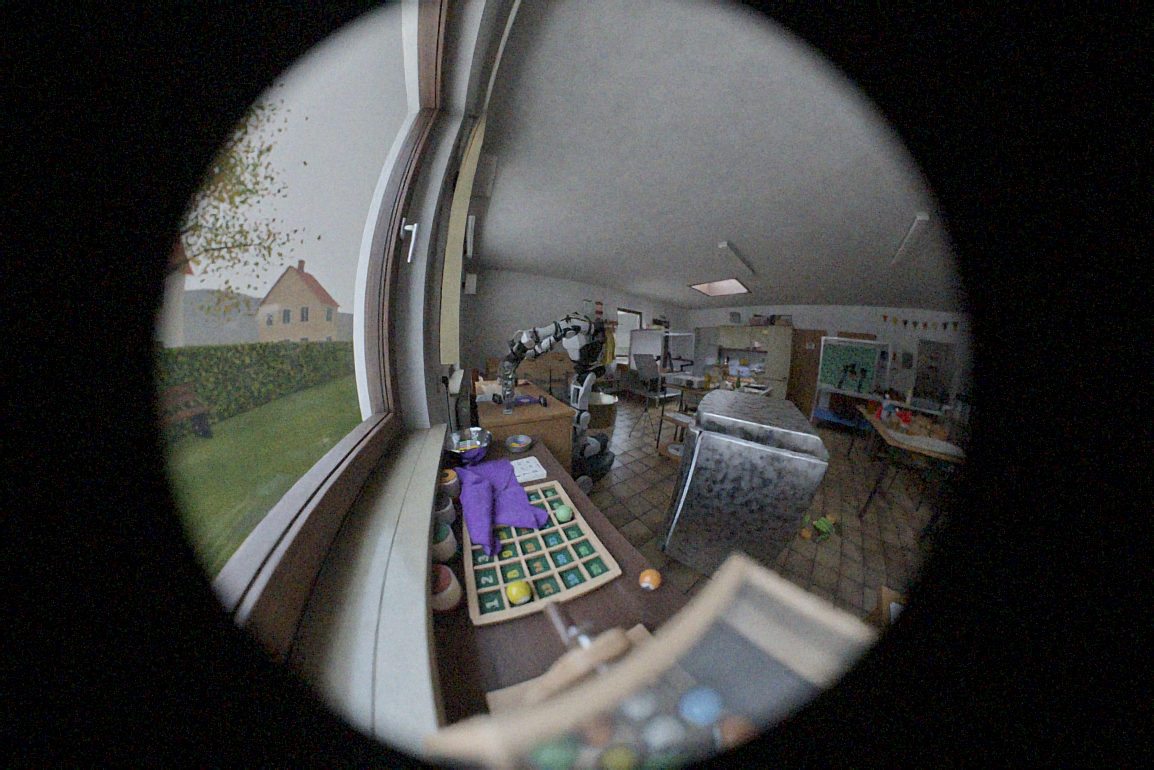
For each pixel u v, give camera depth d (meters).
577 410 1.651
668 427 2.940
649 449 2.284
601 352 1.641
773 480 0.531
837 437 1.712
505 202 1.549
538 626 0.166
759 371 3.843
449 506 0.328
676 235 1.949
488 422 0.777
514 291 3.627
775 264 1.898
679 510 0.862
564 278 3.979
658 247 2.327
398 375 0.540
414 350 0.555
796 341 3.258
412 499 0.286
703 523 0.743
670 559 0.867
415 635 0.081
